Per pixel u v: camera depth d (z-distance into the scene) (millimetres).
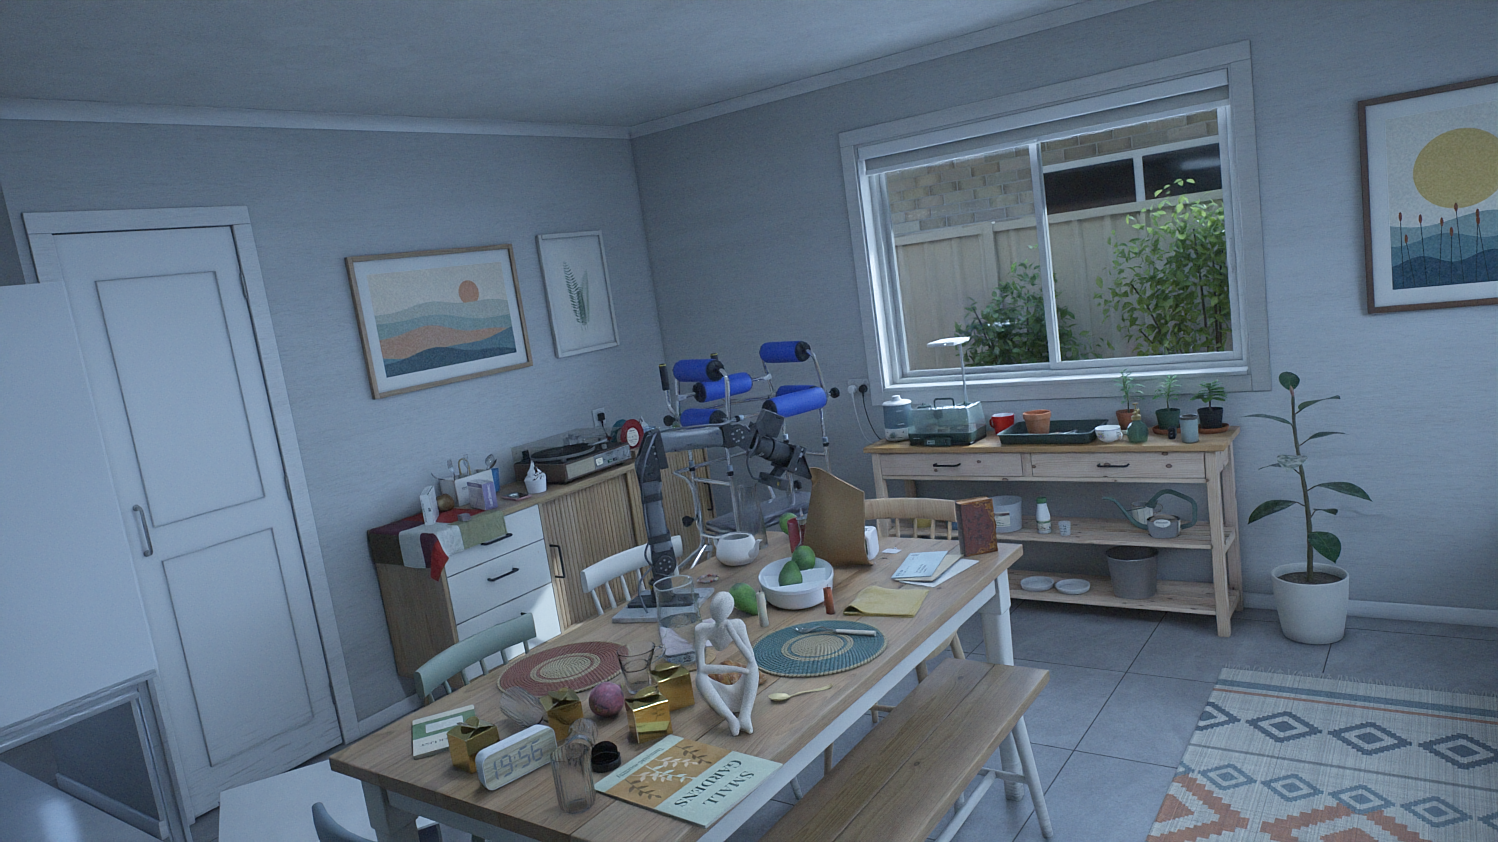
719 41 3616
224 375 3564
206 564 3497
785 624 2422
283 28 2726
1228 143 3758
